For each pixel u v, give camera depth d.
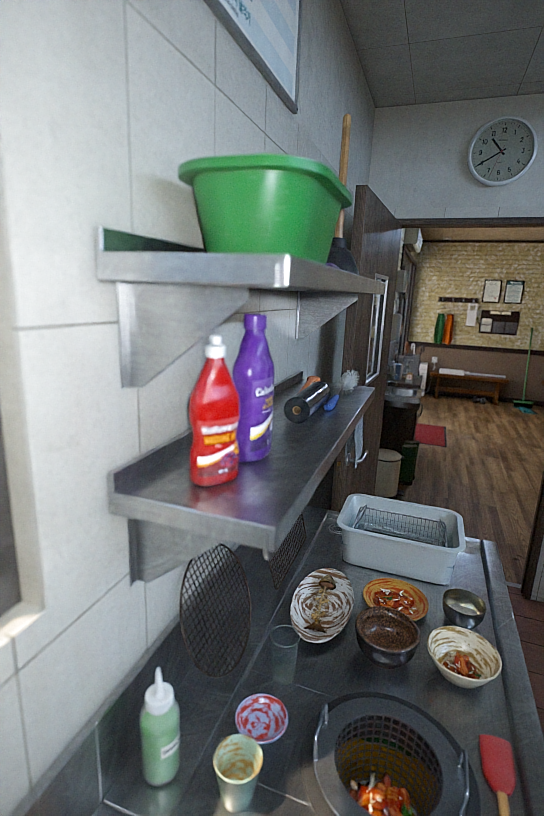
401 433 4.329
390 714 0.867
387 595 1.206
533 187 2.134
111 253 0.558
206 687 0.902
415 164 2.279
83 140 0.529
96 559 0.641
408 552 1.284
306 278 0.557
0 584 0.540
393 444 4.378
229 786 0.679
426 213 2.310
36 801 0.563
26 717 0.552
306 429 0.979
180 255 0.527
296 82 1.142
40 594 0.561
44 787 0.575
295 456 0.815
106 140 0.563
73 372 0.557
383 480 3.695
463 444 5.248
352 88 1.771
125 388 0.657
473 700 0.921
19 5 0.435
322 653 1.025
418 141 2.252
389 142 2.297
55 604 0.575
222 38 0.798
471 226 2.322
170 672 0.864
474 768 0.787
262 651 1.023
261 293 1.118
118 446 0.658
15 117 0.444
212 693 0.889
